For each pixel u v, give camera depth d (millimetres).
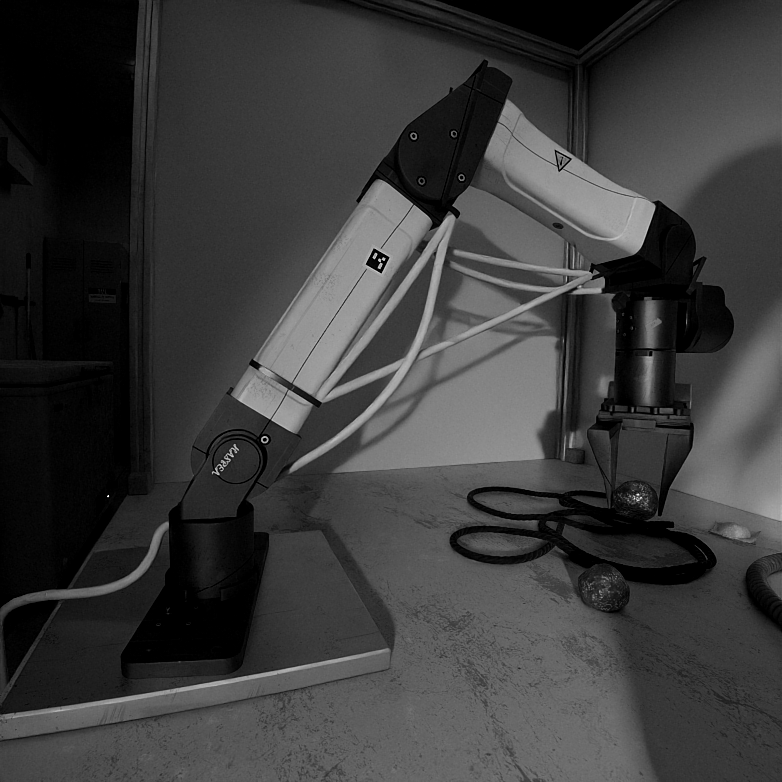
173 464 701
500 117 359
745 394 628
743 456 629
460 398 874
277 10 705
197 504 306
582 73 898
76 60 2882
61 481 1636
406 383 832
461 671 291
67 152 3827
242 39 690
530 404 934
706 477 681
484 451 902
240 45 690
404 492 692
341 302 342
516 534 523
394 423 829
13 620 1460
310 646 289
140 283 647
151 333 659
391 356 818
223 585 325
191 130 675
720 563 455
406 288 336
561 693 271
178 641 272
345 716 250
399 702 262
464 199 848
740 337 634
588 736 237
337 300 341
